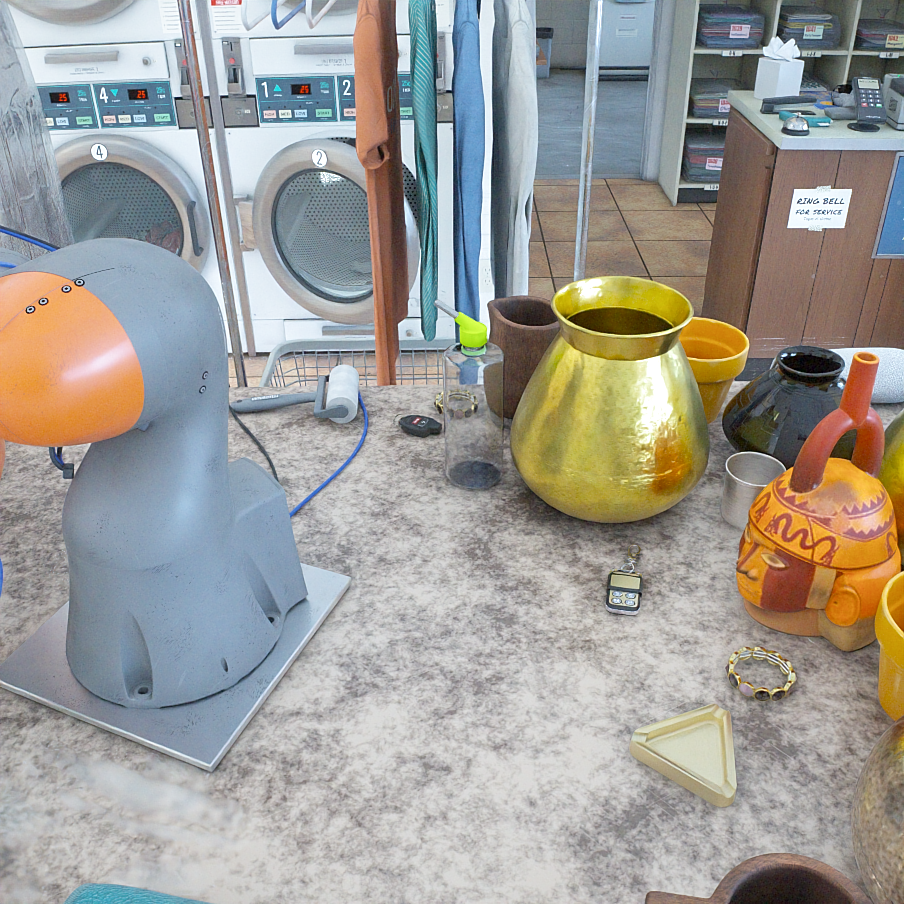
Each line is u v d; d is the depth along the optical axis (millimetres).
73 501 865
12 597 1069
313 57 2860
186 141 3026
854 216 2893
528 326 1260
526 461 1128
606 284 1145
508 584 1078
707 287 3614
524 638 1004
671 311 1111
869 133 2754
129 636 890
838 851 779
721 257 3412
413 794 839
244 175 3092
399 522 1180
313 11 2760
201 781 853
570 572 1094
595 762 865
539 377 1117
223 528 902
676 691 936
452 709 922
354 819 818
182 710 907
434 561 1115
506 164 1435
